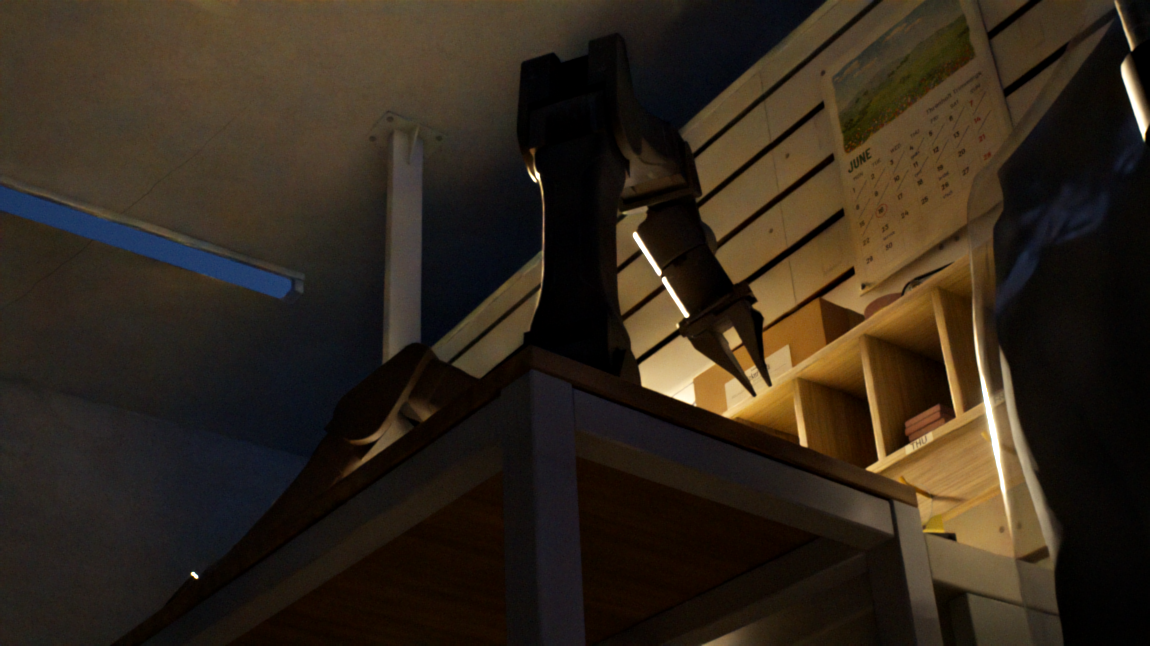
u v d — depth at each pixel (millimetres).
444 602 1087
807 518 923
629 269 2519
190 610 1074
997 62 1917
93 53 3311
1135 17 791
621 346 1090
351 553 938
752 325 1409
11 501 4313
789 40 2315
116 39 3276
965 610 983
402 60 3381
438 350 3035
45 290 4095
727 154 2373
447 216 3890
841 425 1815
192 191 3752
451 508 953
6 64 3325
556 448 792
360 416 1480
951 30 2001
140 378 4516
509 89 3481
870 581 960
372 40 3321
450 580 1052
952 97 1963
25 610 4183
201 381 4546
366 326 4322
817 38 2260
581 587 757
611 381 845
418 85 3455
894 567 948
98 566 4379
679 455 855
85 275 4042
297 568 959
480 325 2913
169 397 4620
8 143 3558
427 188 3786
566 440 799
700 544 1018
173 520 4599
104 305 4170
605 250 1149
